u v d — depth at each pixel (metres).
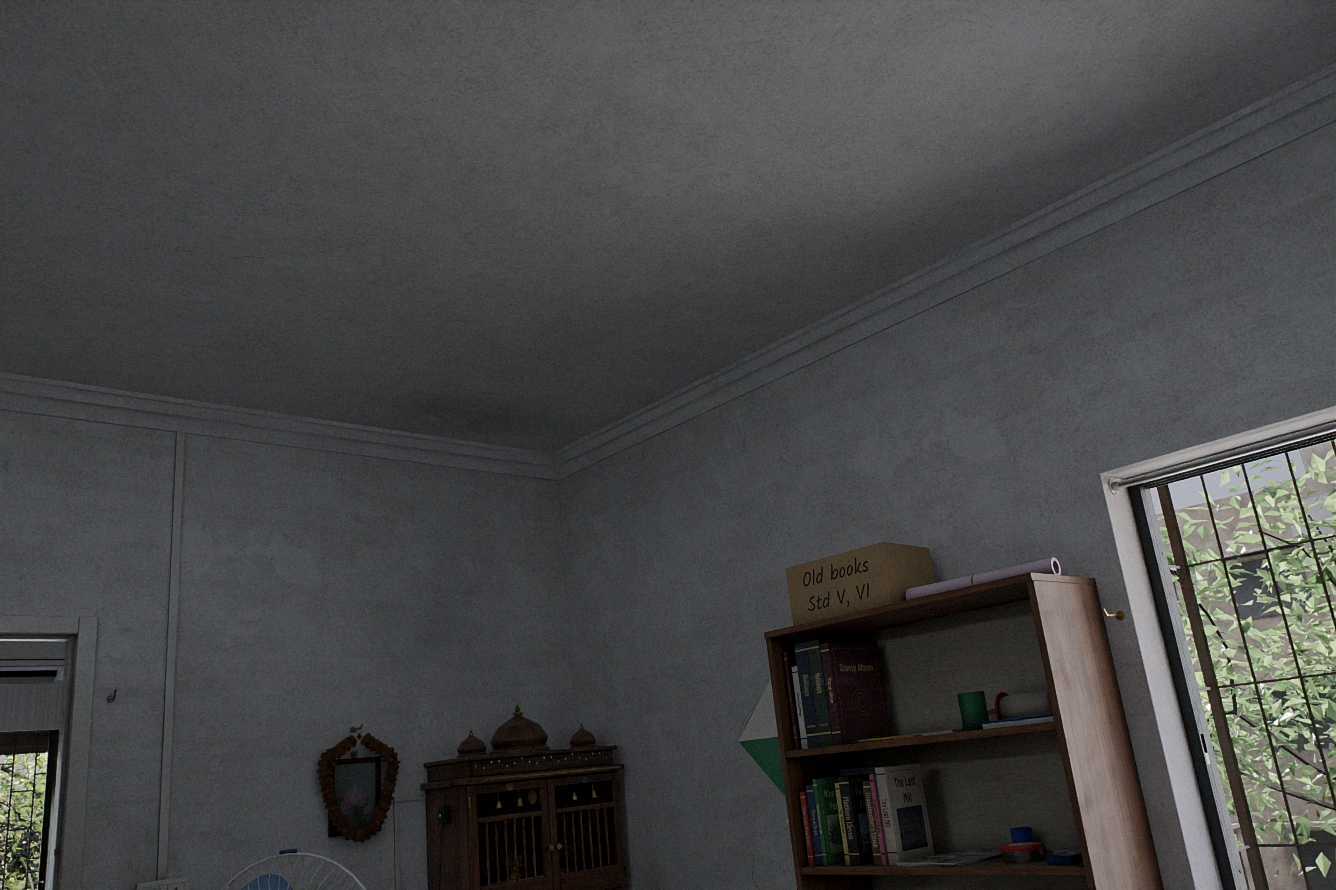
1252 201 2.381
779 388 3.452
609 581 4.018
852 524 3.148
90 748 2.974
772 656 2.928
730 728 3.432
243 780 3.218
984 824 2.689
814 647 2.855
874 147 2.348
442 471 4.011
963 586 2.594
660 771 3.665
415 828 3.533
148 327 2.848
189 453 3.398
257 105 2.001
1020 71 2.132
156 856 3.004
